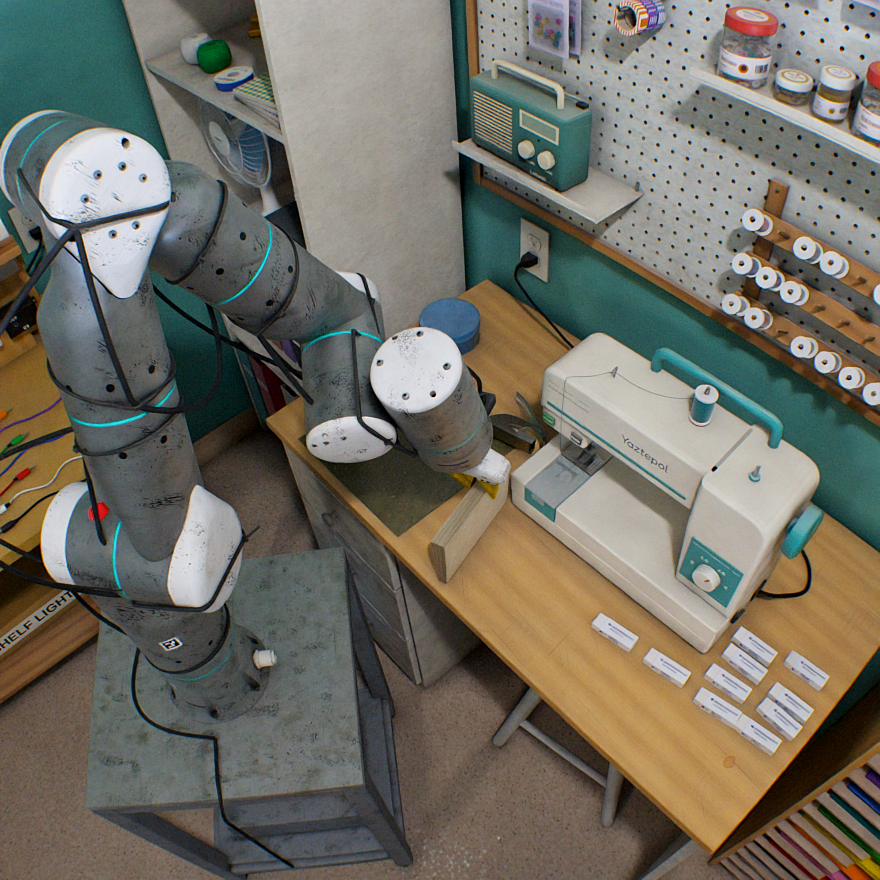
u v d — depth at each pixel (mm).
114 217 524
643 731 983
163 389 653
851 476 1107
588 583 1128
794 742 951
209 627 920
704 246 1062
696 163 984
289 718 1048
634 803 1607
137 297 592
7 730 1778
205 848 1331
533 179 1129
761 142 884
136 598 773
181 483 708
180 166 655
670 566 1040
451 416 813
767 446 889
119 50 1402
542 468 1159
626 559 1052
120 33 1380
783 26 785
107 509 763
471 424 859
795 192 888
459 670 1839
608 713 1003
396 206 1374
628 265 1201
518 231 1424
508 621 1099
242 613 1156
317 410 822
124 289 573
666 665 1024
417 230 1449
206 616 907
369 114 1204
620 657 1052
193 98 1549
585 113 1020
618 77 997
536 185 1104
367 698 1654
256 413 2321
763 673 1003
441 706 1785
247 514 2163
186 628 878
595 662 1051
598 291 1346
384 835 1264
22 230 1487
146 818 1099
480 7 1108
